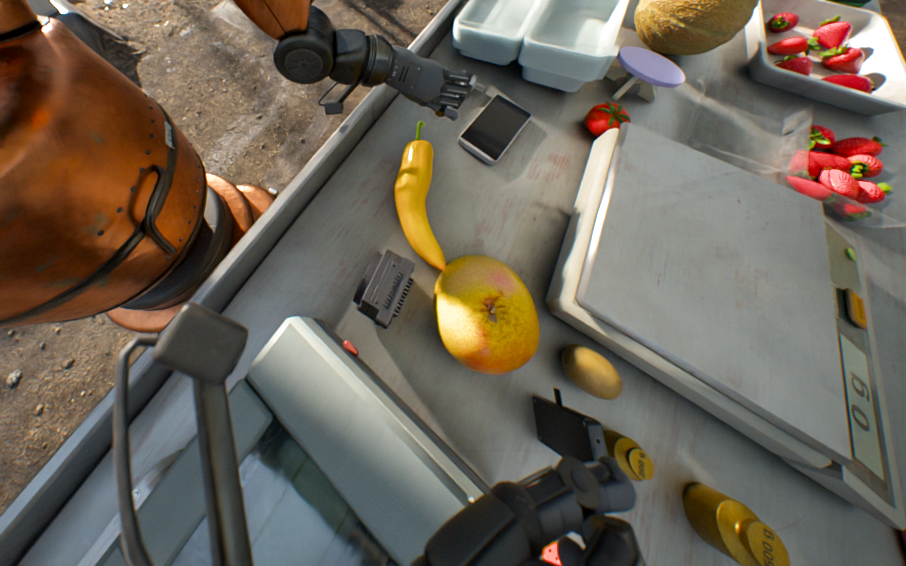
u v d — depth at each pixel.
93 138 0.358
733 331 0.286
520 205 0.436
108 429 0.299
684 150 0.386
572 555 0.135
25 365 1.063
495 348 0.284
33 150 0.308
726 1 0.466
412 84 0.386
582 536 0.129
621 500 0.115
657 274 0.313
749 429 0.280
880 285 0.374
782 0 0.613
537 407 0.315
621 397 0.326
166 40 1.918
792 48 0.549
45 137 0.317
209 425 0.093
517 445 0.308
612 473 0.120
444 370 0.341
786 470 0.295
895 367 0.333
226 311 0.376
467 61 0.585
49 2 1.563
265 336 0.362
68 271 0.365
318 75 0.356
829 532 0.274
